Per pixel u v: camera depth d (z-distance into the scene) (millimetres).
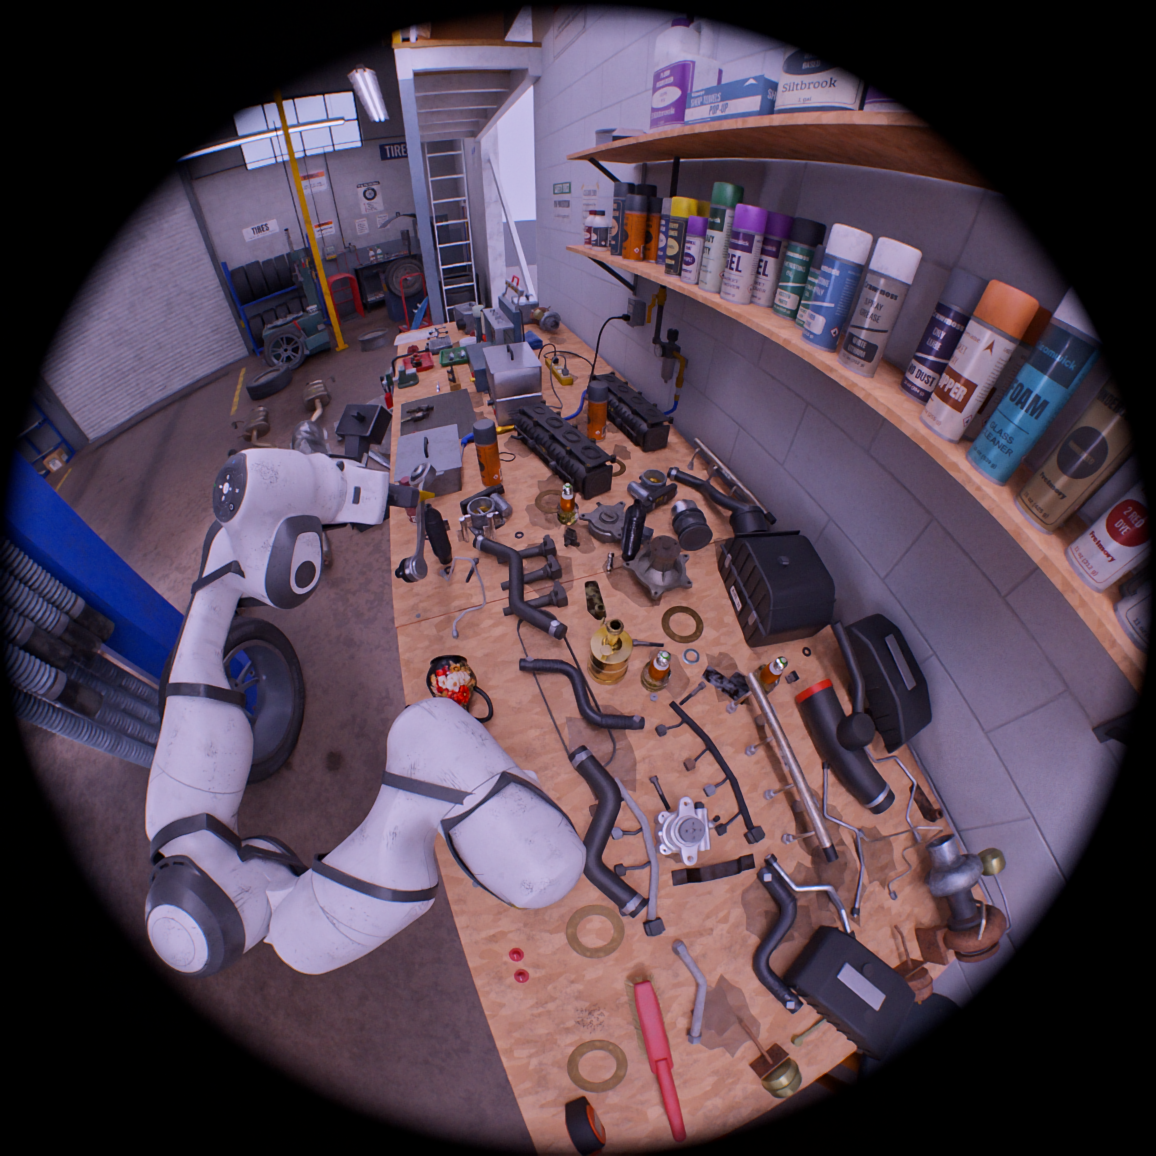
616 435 1337
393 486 491
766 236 546
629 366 1616
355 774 1369
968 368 290
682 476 1156
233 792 291
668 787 665
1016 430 260
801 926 480
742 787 657
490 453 1059
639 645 849
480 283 5025
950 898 407
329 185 3914
